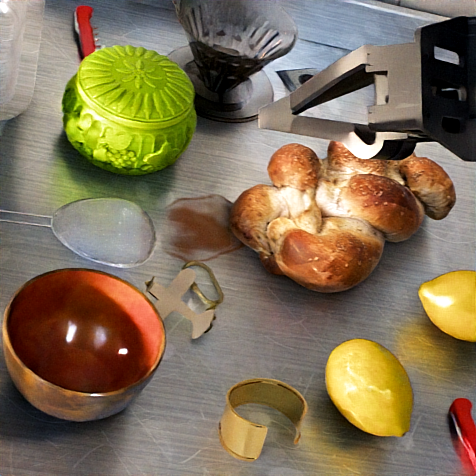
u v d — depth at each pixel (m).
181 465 0.794
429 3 1.202
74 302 0.823
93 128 0.947
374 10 1.175
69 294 0.817
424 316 0.962
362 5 1.170
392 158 0.552
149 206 0.965
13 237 0.899
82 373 0.812
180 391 0.838
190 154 1.026
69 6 1.132
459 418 0.880
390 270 0.990
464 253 1.032
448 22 0.491
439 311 0.924
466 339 0.931
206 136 1.049
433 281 0.936
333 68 0.543
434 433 0.876
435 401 0.899
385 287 0.974
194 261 0.928
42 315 0.816
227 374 0.861
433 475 0.847
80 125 0.953
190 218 0.967
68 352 0.822
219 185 1.007
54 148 0.983
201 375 0.854
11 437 0.773
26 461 0.763
